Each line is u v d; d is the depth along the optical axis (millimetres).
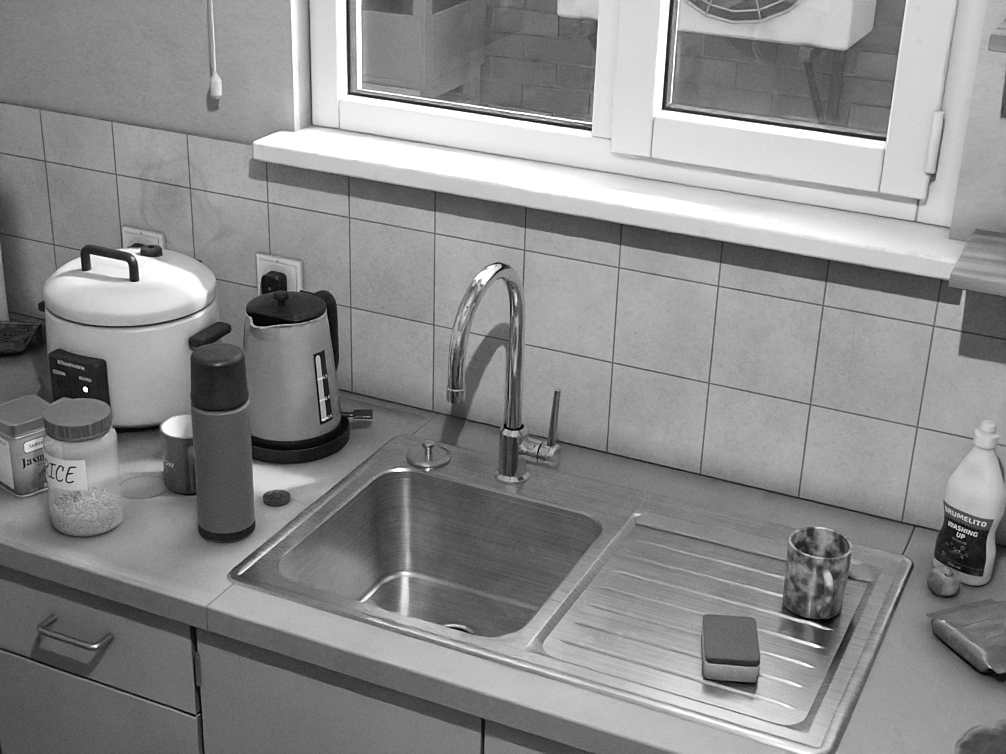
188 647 1930
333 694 1849
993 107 1853
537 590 2177
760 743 1650
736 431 2168
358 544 2162
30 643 2065
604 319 2192
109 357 2206
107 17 2381
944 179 1957
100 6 2378
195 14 2307
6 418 2064
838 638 1848
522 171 2155
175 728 2002
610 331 2195
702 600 1917
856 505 2130
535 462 2150
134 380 2222
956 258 1871
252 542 2005
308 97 2325
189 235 2466
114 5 2366
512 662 1767
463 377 1930
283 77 2281
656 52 2038
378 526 2209
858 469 2108
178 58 2352
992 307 1940
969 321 1960
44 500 2090
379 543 2220
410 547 2247
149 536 2011
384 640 1807
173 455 2089
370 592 2211
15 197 2600
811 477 2144
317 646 1805
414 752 1827
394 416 2368
